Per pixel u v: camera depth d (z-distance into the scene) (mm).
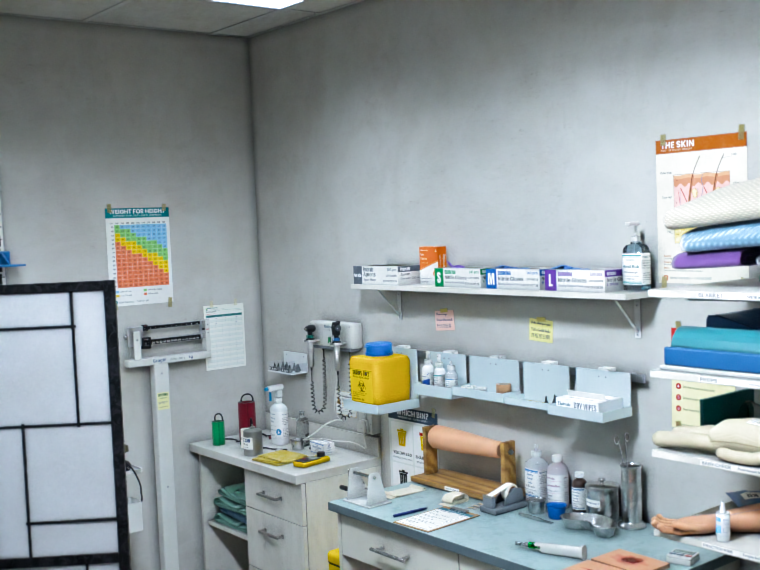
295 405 4603
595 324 3207
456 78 3625
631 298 2910
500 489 3291
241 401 4583
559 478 3266
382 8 3921
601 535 2965
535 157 3356
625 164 3073
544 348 3385
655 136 2981
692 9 2854
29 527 3021
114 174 4307
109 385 3008
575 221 3242
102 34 4258
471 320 3653
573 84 3209
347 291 4230
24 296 2986
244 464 4162
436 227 3766
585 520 3033
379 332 4080
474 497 3434
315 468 3968
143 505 4428
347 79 4127
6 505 3020
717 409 2633
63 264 4177
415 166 3835
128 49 4332
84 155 4222
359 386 3792
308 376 4503
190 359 4467
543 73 3303
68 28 4166
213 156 4601
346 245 4213
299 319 4527
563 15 3221
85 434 3022
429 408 3870
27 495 3015
